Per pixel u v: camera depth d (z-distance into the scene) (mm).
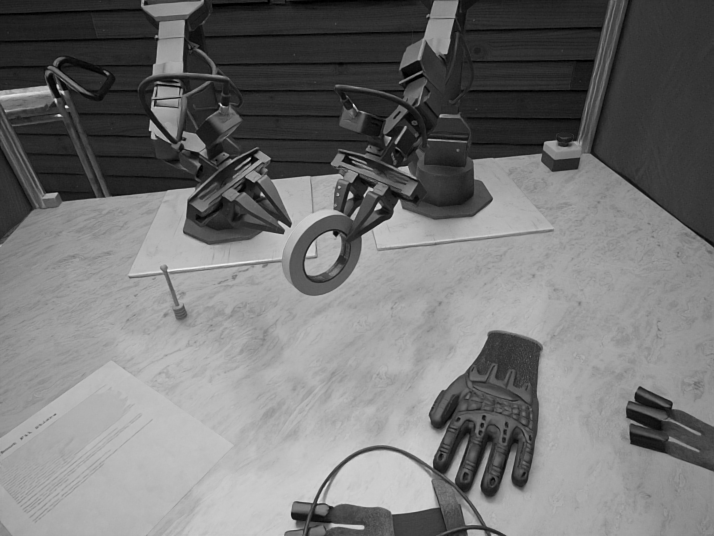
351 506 531
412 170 1192
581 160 1225
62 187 2995
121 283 901
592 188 1101
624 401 625
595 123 1206
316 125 2424
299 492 549
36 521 538
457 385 632
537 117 2184
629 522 503
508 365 658
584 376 662
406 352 717
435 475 557
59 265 963
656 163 1028
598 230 957
